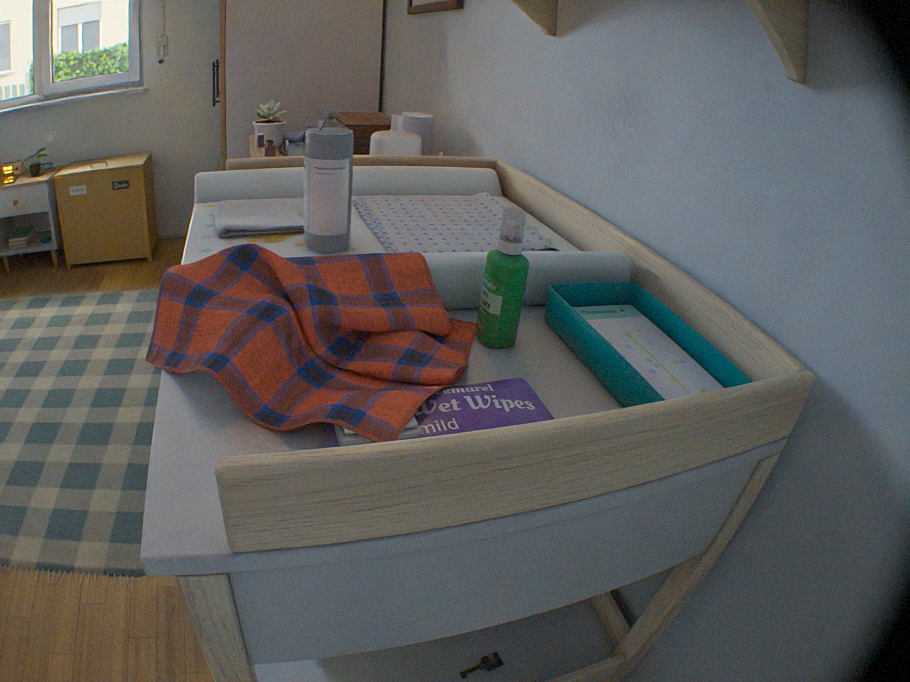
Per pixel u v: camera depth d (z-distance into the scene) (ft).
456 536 1.188
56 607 3.792
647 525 1.420
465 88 4.048
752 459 1.382
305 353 1.671
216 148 10.441
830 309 1.266
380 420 1.336
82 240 9.515
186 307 1.725
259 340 1.564
